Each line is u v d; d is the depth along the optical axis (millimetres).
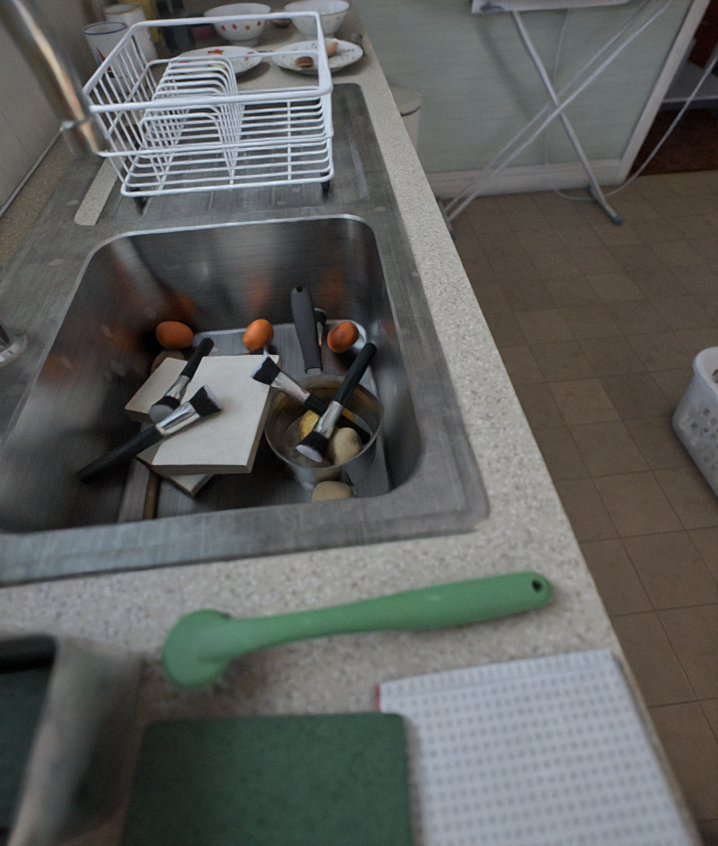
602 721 234
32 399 396
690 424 1329
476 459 340
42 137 691
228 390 505
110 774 216
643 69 1943
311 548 299
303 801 214
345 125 737
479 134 2094
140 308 609
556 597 279
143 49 904
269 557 299
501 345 1667
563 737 231
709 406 1234
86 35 771
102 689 217
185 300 631
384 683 251
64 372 444
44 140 696
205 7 1246
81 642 208
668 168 2456
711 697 988
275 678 256
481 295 1846
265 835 208
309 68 882
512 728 233
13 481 363
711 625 1075
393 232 528
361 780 218
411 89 1910
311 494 511
